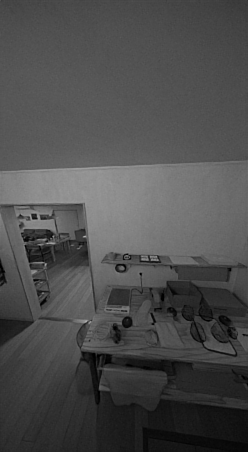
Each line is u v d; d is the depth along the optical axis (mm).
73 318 1421
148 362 896
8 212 1093
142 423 716
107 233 1012
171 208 910
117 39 224
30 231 5073
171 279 1074
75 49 238
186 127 464
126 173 873
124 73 280
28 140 540
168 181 862
